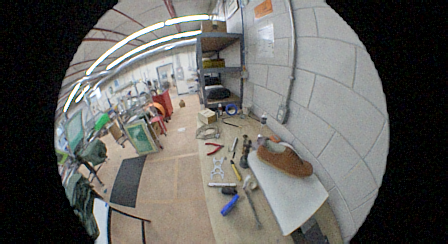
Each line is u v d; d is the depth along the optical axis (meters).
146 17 0.701
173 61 4.075
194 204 1.047
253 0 0.253
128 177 1.242
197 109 3.360
